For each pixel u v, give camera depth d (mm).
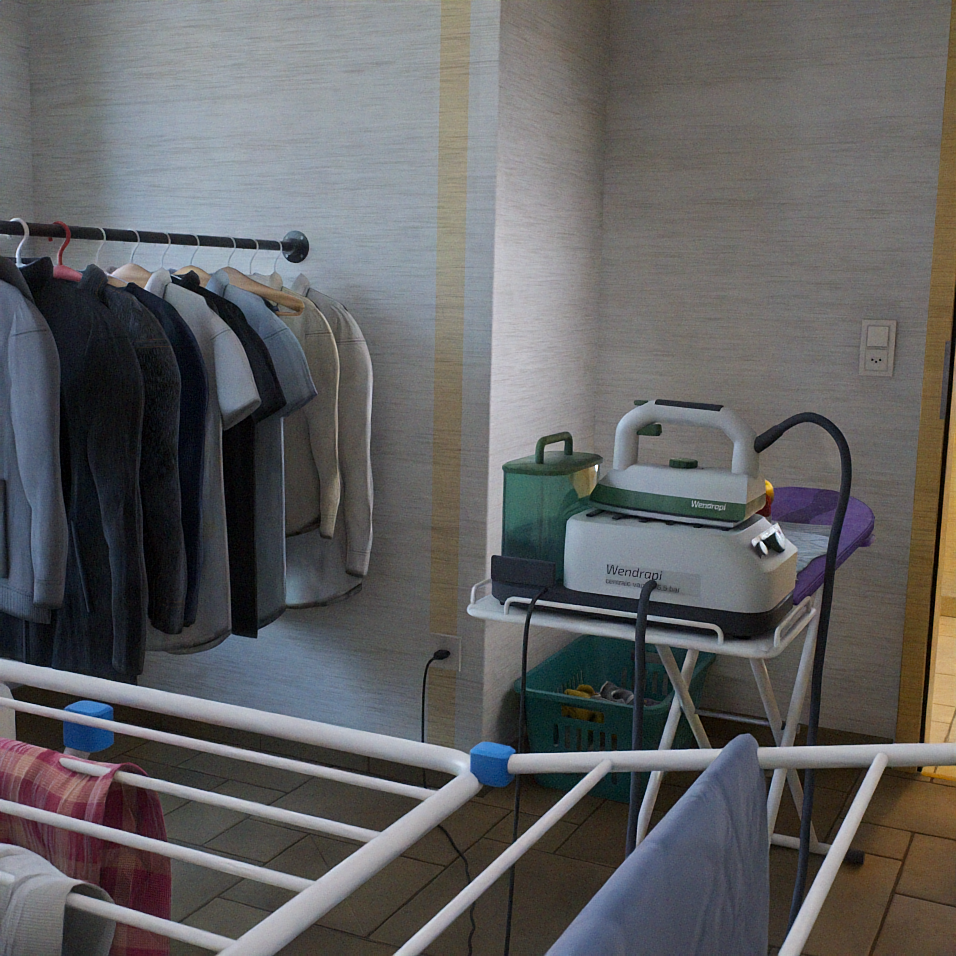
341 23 3016
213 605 2630
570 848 2837
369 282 3071
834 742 3414
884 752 692
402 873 2698
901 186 3174
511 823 2962
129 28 3287
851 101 3200
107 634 2360
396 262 3032
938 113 3115
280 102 3117
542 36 3053
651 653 3622
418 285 3014
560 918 2521
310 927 2463
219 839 2841
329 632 3251
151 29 3258
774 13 3255
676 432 3508
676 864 583
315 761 3313
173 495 2371
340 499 3062
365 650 3210
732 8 3299
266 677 3357
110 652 2363
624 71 3444
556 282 3265
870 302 3241
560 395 3357
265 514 2786
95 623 2364
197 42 3201
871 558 3320
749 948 712
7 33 3371
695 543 1649
